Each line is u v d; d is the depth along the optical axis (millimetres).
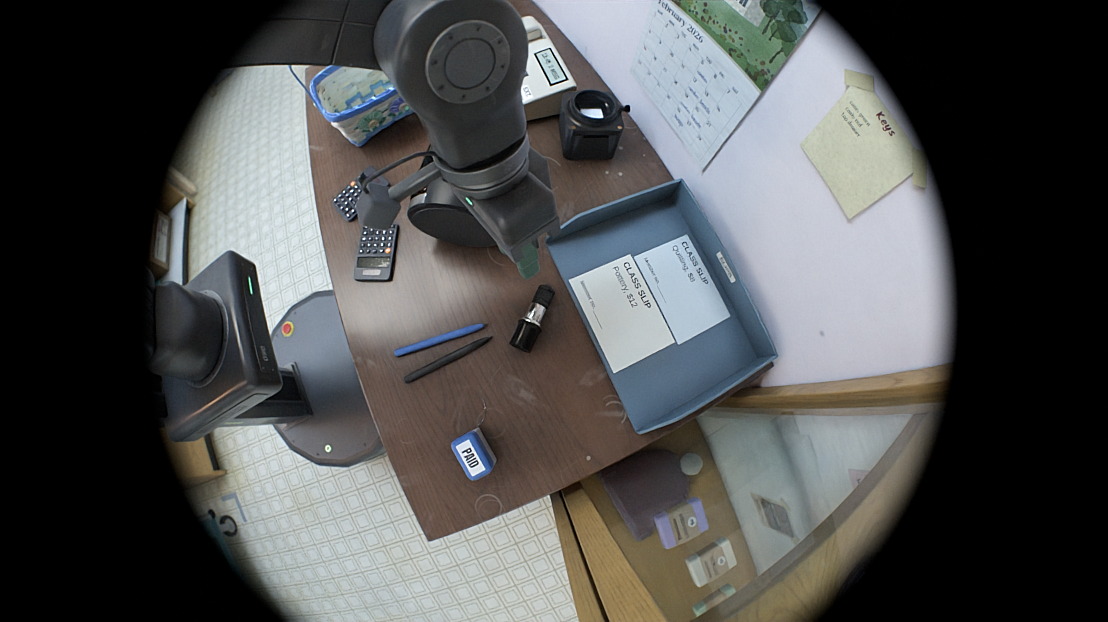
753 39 284
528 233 253
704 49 359
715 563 442
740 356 500
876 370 310
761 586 177
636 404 476
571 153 547
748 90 336
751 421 606
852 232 293
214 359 391
